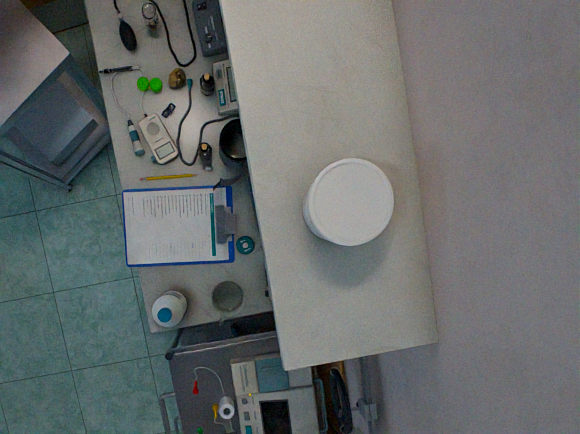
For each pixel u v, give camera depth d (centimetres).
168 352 136.0
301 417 134.3
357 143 62.6
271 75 61.4
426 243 64.4
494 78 43.1
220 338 185.8
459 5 46.0
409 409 83.2
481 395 56.8
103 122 200.8
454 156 53.0
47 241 222.2
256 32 60.7
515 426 50.4
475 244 52.2
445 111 53.0
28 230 221.5
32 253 222.9
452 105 51.3
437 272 62.9
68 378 231.0
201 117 132.8
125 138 133.5
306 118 62.2
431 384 71.6
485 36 43.1
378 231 55.8
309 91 61.7
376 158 62.9
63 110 190.5
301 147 62.7
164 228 136.5
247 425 138.3
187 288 139.2
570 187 36.4
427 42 53.7
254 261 138.2
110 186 219.0
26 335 228.2
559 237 38.8
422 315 65.7
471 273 54.2
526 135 40.4
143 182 135.2
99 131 201.3
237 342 135.8
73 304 226.2
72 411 233.3
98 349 229.2
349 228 55.9
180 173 134.9
